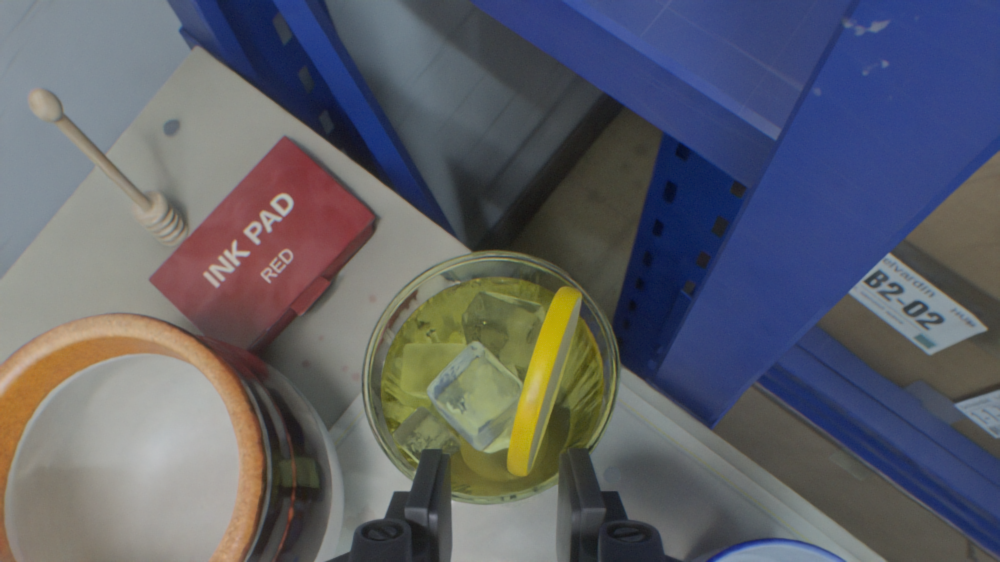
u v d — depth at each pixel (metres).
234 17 0.447
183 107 0.411
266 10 0.463
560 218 1.270
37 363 0.280
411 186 0.490
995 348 0.457
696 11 0.196
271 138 0.402
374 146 0.460
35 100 0.294
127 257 0.406
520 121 1.010
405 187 0.491
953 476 0.556
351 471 0.374
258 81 0.445
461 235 1.105
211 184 0.404
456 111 0.858
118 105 0.501
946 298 0.443
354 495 0.372
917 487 0.601
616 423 0.359
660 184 0.487
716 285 0.244
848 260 0.187
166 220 0.383
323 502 0.301
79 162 0.506
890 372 0.556
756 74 0.191
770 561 0.315
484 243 1.179
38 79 0.449
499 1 0.223
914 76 0.134
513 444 0.200
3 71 0.432
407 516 0.148
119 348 0.289
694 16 0.195
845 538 0.340
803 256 0.199
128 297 0.403
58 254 0.412
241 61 0.424
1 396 0.280
